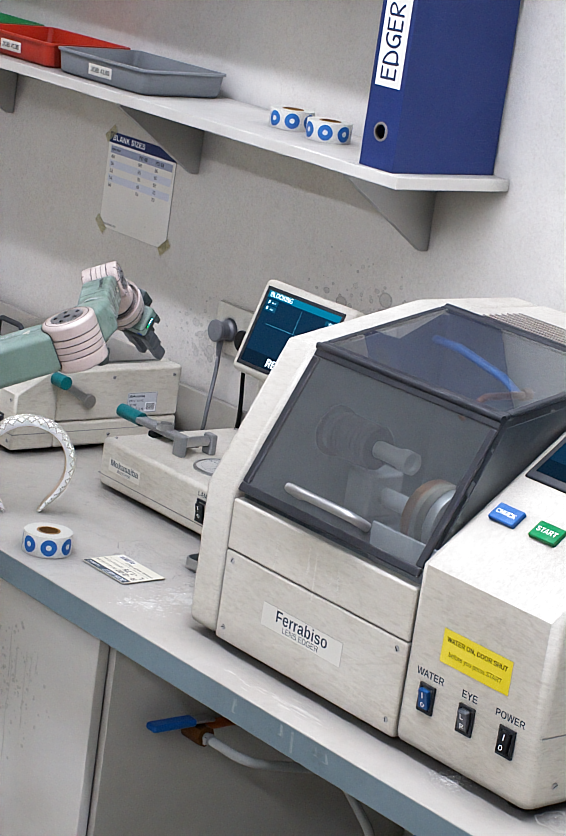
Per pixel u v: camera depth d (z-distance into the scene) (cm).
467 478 255.1
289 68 355.4
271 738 264.1
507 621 242.9
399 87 305.6
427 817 244.0
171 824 312.0
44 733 307.3
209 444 337.7
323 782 329.2
